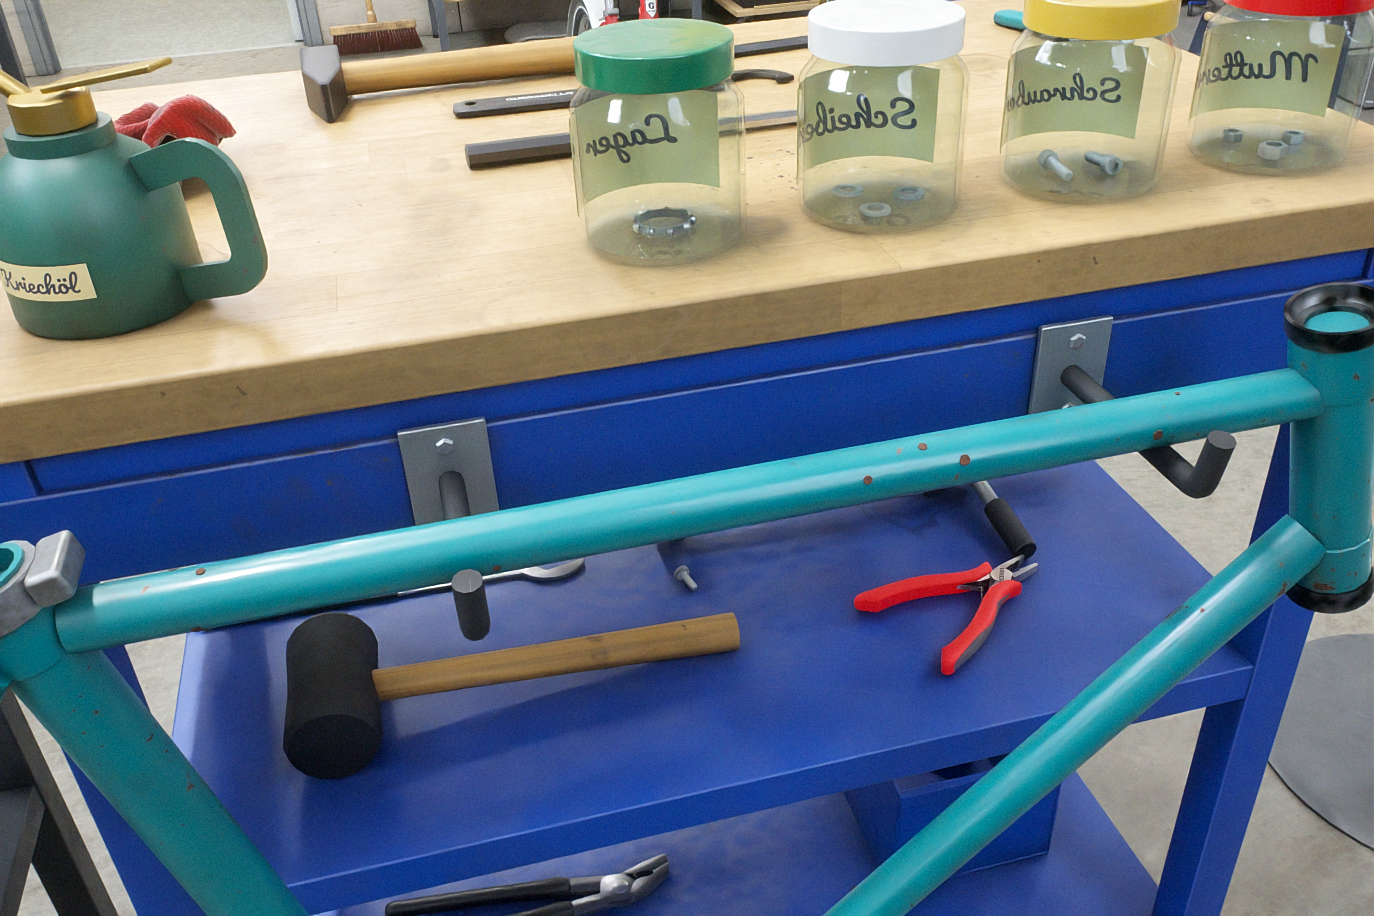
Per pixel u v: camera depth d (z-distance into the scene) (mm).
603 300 547
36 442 503
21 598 432
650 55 526
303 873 690
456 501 539
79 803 1429
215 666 843
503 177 693
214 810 520
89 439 508
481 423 551
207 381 508
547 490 584
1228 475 1900
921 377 604
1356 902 1240
